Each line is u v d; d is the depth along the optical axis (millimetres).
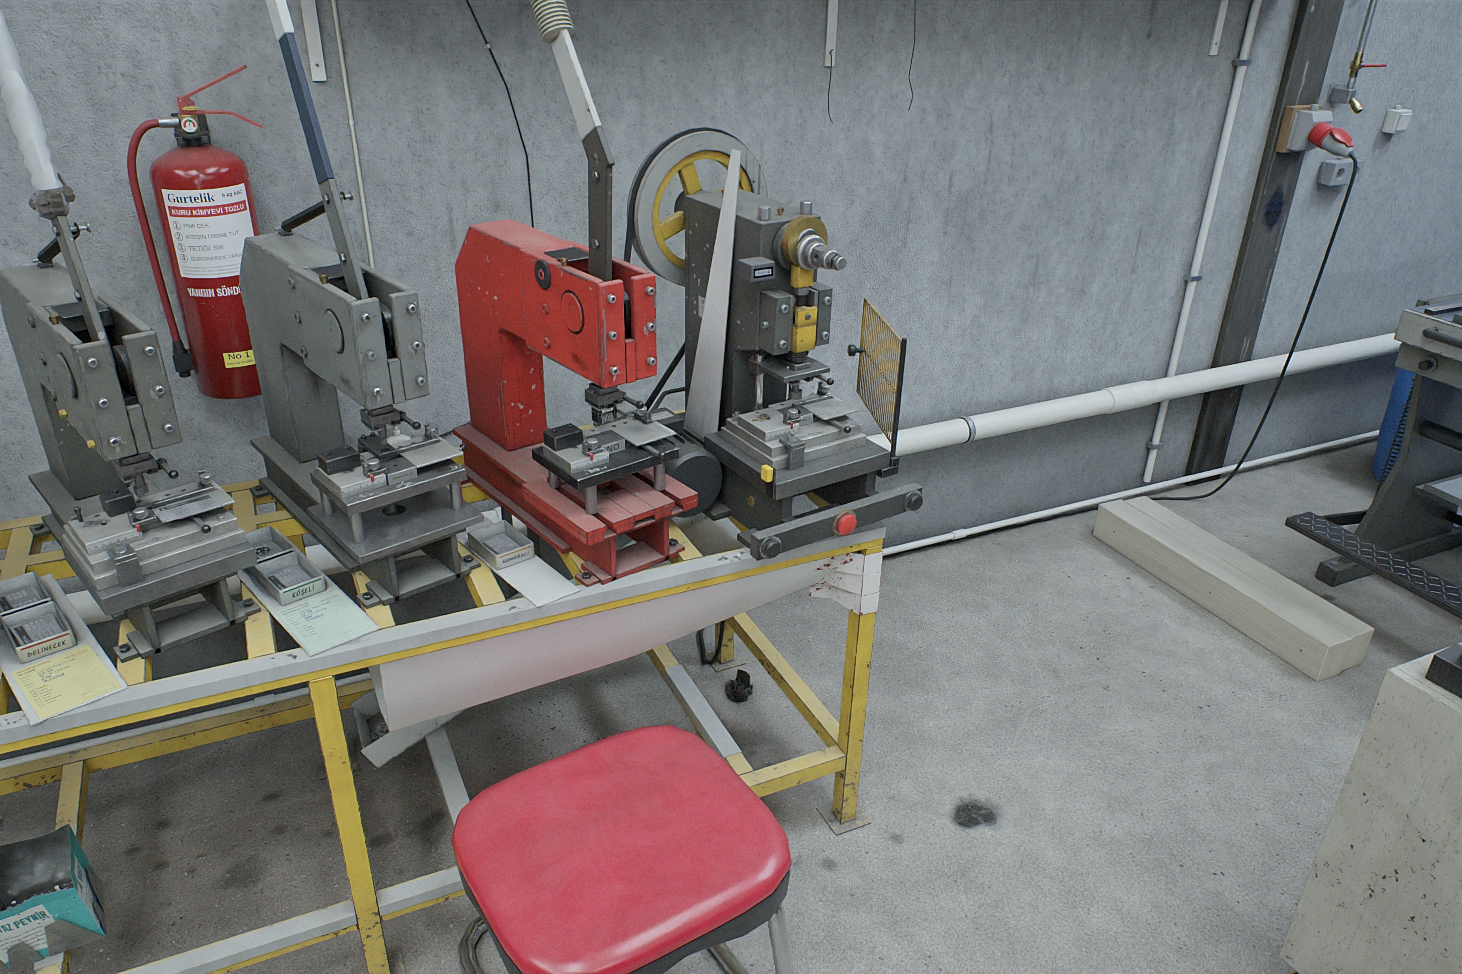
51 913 1719
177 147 1971
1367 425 4222
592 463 1748
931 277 2978
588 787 1775
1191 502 3732
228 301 2045
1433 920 1596
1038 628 3020
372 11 2102
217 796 2370
